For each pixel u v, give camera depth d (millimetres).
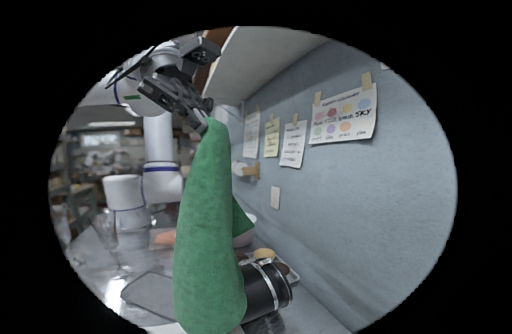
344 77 366
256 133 860
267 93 721
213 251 220
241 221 338
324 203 484
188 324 227
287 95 589
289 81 566
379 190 334
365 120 338
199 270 216
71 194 1542
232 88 783
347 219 415
